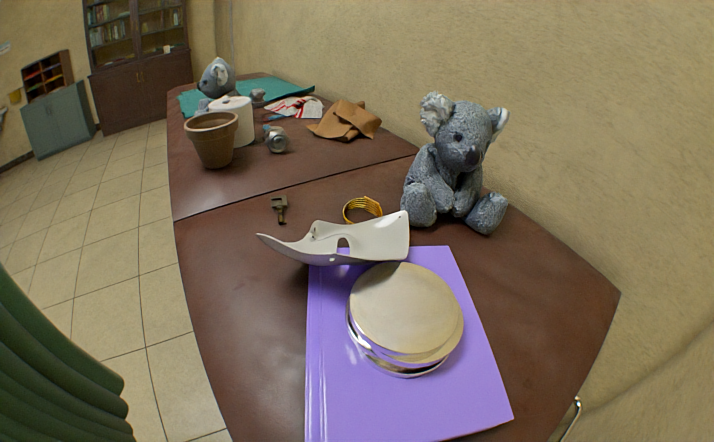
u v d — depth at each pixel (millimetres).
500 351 260
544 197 482
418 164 437
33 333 240
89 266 1077
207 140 476
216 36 2900
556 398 212
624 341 345
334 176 567
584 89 339
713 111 129
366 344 223
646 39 197
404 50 677
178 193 499
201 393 737
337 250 339
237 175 529
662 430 127
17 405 123
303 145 645
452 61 567
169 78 2579
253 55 1792
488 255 381
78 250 1147
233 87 700
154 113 2697
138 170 1851
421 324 219
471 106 355
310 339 254
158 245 1252
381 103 837
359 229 363
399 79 735
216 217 421
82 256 1119
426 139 729
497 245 398
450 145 374
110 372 429
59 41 1740
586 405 423
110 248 1195
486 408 188
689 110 173
